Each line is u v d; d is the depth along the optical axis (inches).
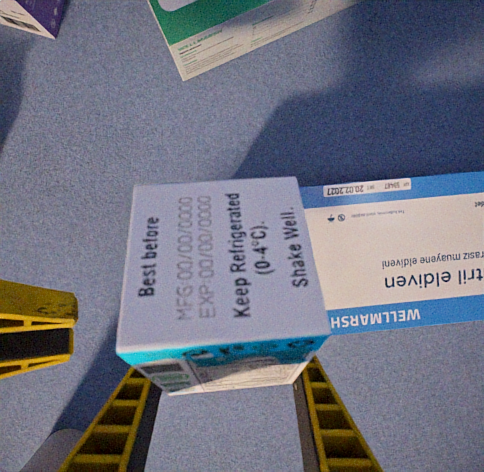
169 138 12.61
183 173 12.73
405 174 13.05
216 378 5.34
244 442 13.65
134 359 3.87
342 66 12.64
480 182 10.45
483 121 13.00
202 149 12.69
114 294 12.98
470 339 13.67
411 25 12.62
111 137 12.53
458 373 13.76
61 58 12.24
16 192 12.55
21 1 10.14
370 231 10.44
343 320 10.63
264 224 4.52
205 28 9.79
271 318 3.84
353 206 10.36
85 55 12.27
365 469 4.65
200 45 10.48
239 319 3.82
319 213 10.34
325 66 12.62
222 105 12.59
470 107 12.94
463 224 10.54
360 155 12.93
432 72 12.78
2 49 12.14
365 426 13.79
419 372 13.70
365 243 10.47
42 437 13.31
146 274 4.09
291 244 4.36
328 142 12.84
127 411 5.29
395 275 10.58
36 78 12.26
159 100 12.49
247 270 4.15
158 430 13.47
